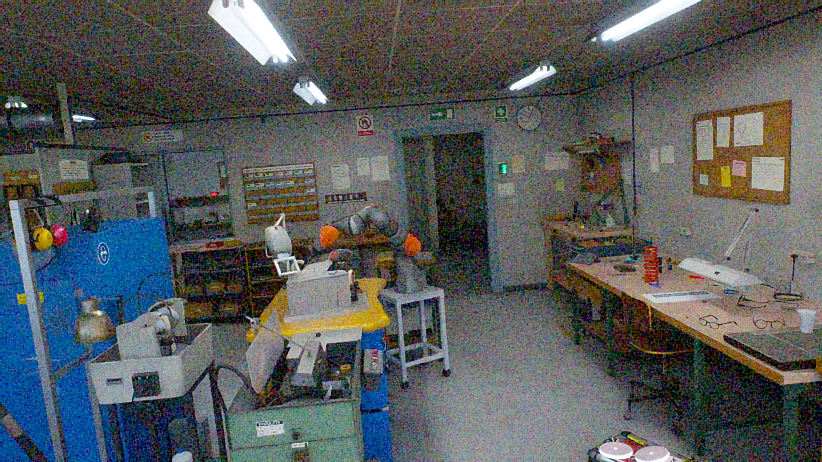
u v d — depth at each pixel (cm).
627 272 430.3
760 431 329.0
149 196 357.5
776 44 342.7
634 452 282.8
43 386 233.6
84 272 268.6
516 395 403.3
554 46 419.5
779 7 337.6
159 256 343.8
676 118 462.3
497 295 689.8
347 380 256.9
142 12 254.4
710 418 348.7
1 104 490.9
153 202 358.2
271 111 656.1
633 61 528.3
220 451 296.0
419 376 452.5
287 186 665.4
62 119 412.8
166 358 241.8
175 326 278.4
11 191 412.7
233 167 661.6
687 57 438.9
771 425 334.8
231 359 529.8
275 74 447.2
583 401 385.5
